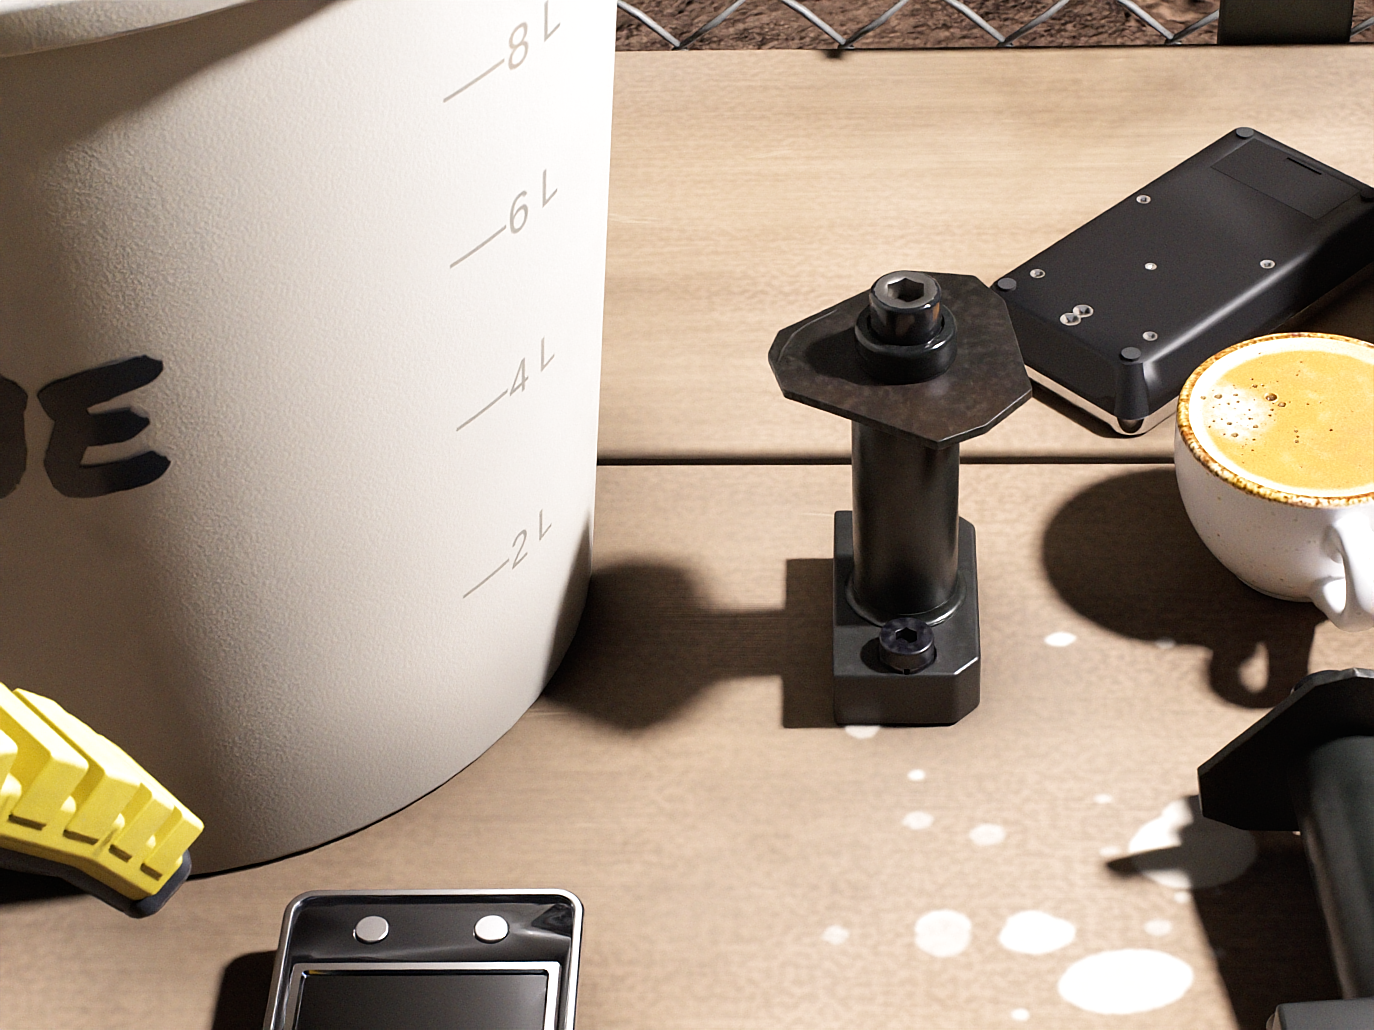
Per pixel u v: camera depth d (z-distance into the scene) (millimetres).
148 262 547
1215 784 656
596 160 640
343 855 686
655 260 852
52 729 448
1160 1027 637
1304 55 916
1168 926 658
